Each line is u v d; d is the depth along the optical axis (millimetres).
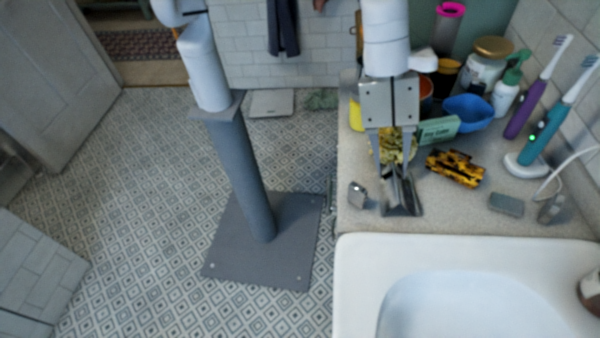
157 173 1846
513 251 523
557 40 525
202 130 2066
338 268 526
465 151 682
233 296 1335
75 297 1391
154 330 1271
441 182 634
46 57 1832
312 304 1286
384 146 667
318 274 1367
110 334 1276
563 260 507
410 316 583
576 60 596
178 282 1396
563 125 627
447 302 572
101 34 3171
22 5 1695
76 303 1373
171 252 1498
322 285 1334
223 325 1261
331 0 1791
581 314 455
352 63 2091
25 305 1192
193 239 1534
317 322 1239
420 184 635
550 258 510
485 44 743
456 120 664
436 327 576
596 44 550
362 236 560
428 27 855
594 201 533
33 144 1744
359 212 605
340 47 2012
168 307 1327
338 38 1964
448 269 516
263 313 1279
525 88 734
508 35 835
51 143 1852
